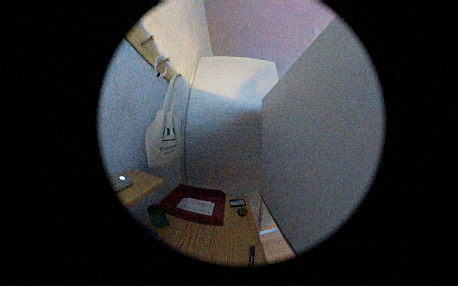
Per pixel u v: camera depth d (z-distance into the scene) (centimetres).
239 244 14.4
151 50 20.2
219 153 69.8
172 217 20.7
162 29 20.2
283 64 144.8
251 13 56.9
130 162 16.7
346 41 5.1
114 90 9.6
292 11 42.9
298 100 24.8
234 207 39.2
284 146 31.9
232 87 78.6
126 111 16.7
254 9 51.0
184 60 53.8
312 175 16.3
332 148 12.4
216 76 78.7
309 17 41.6
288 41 91.0
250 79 81.6
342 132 10.4
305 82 20.9
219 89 77.1
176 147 45.4
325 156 13.9
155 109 34.7
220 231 20.7
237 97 77.7
